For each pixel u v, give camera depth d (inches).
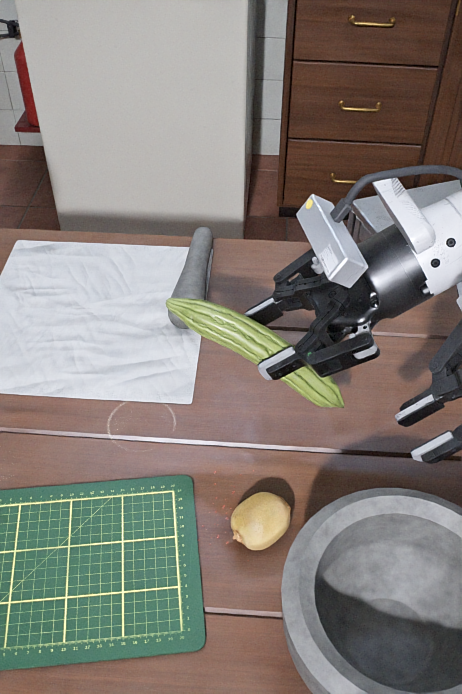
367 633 21.25
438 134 80.40
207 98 73.09
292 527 25.74
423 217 21.32
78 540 25.12
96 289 35.10
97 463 27.69
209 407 29.78
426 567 21.58
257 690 21.62
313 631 18.02
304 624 18.10
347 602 21.67
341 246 21.27
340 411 29.68
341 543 20.90
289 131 81.59
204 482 27.11
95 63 71.10
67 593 23.68
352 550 21.59
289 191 87.59
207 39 68.52
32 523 25.58
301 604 18.49
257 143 103.60
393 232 23.35
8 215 93.48
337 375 31.14
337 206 22.42
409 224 21.24
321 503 26.48
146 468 27.54
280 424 29.16
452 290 35.34
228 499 26.57
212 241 36.93
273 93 97.69
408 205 21.70
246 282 35.62
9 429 28.90
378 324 33.51
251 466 27.66
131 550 24.87
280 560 24.80
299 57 75.07
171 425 29.08
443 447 21.03
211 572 24.45
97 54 70.39
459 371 20.97
